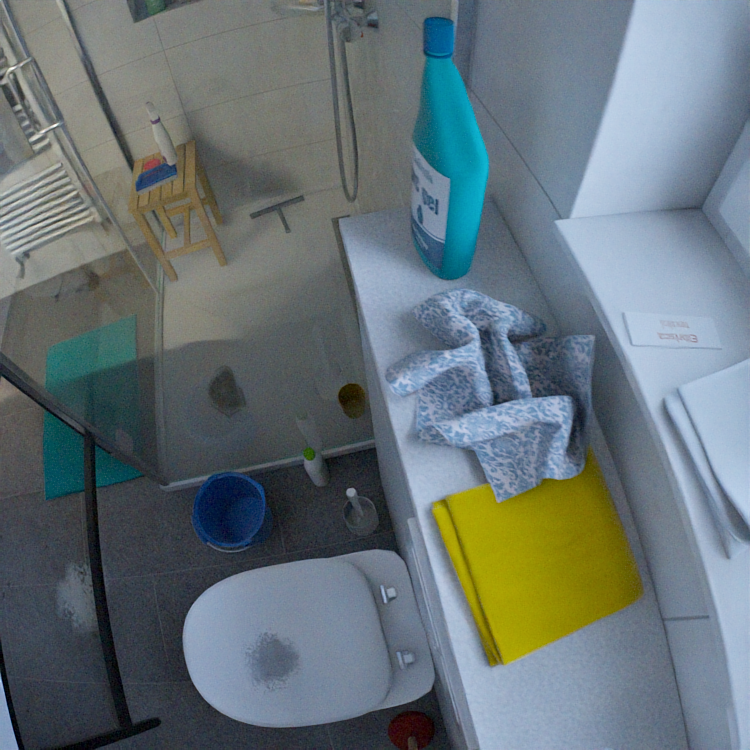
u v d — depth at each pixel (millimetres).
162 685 1236
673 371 325
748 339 335
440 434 403
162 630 1320
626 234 384
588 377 360
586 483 382
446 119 349
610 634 345
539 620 348
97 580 1187
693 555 275
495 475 399
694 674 292
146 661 1270
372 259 519
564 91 327
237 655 889
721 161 345
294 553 1437
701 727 270
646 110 288
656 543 354
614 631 346
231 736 1169
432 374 394
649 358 330
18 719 1106
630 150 326
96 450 1587
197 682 863
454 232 431
